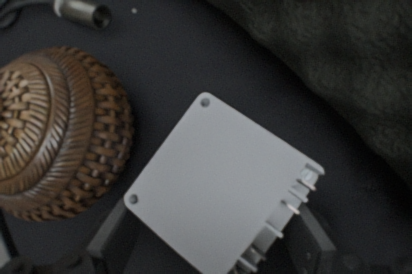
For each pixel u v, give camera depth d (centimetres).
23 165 8.3
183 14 15.3
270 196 8.6
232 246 8.5
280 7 6.8
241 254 8.7
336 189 11.4
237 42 14.1
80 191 9.5
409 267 5.3
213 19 14.7
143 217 9.3
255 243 9.1
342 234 10.9
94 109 9.6
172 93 14.2
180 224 9.0
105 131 9.7
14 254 14.3
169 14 15.5
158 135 13.8
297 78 12.9
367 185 11.1
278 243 11.4
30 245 14.0
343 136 11.8
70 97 9.2
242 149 9.1
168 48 14.9
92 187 10.1
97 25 16.2
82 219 13.7
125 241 9.2
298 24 6.4
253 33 8.5
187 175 9.3
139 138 14.0
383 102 5.6
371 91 5.7
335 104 8.1
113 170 10.8
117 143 10.5
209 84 13.8
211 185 9.1
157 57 14.9
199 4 15.2
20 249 14.1
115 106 10.3
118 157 10.9
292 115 12.5
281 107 12.7
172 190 9.3
